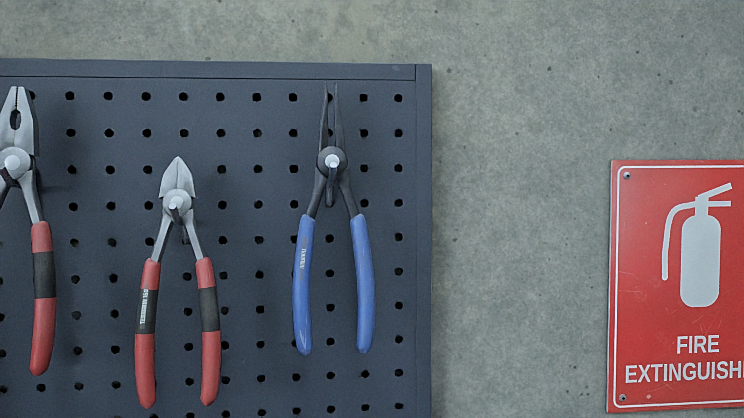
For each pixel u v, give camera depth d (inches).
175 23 18.42
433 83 19.36
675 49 20.15
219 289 18.23
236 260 18.23
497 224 19.84
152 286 16.38
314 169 18.33
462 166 19.61
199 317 18.21
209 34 18.55
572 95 19.87
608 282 20.36
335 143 17.24
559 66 19.77
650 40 20.04
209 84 17.86
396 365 18.93
